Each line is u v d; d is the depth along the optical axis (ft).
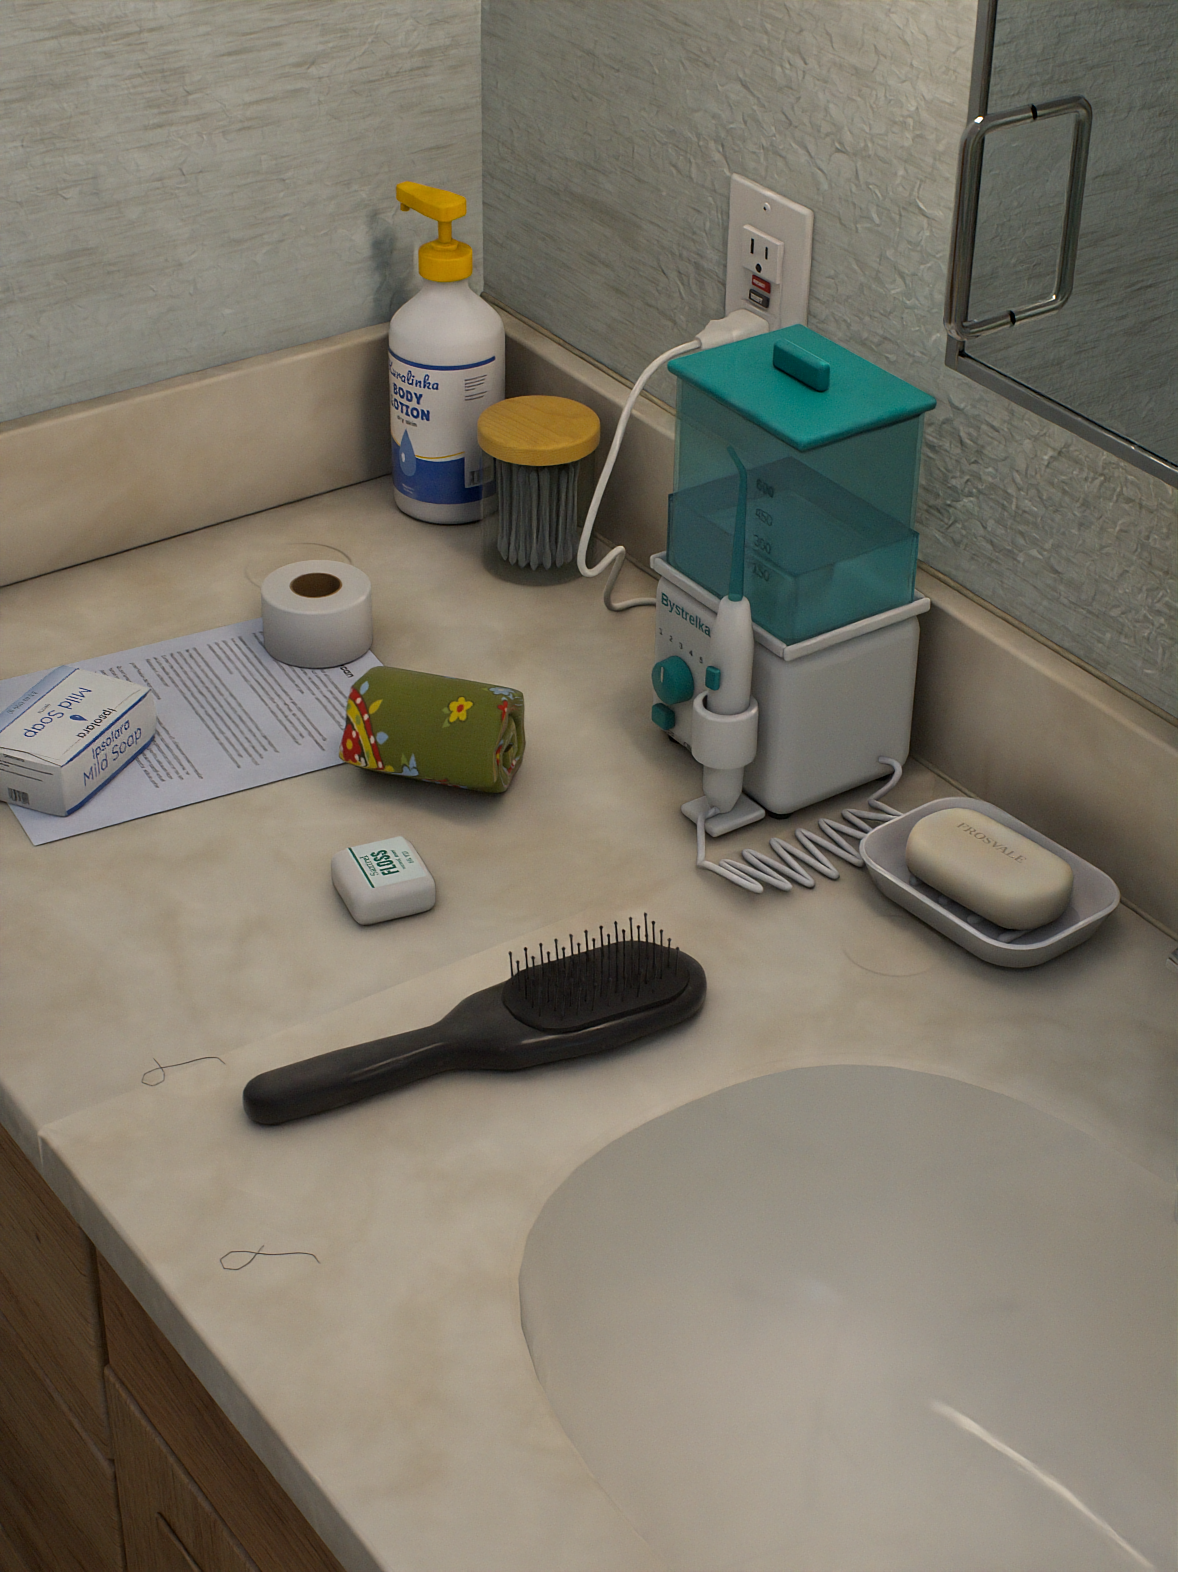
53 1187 4.043
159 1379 4.158
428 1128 4.028
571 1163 3.981
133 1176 3.933
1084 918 4.448
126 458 5.402
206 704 5.013
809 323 4.882
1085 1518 4.044
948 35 4.340
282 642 5.107
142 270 5.307
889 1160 4.253
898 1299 4.296
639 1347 4.145
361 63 5.374
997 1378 4.222
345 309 5.627
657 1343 4.167
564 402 5.397
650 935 4.436
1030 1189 4.161
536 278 5.614
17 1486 5.172
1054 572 4.530
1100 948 4.419
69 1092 4.089
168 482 5.486
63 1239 4.366
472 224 5.712
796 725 4.584
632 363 5.410
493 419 5.329
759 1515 4.049
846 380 4.478
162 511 5.511
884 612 4.589
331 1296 3.732
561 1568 3.341
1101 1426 4.121
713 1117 4.148
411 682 4.733
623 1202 4.086
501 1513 3.413
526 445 5.237
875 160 4.588
